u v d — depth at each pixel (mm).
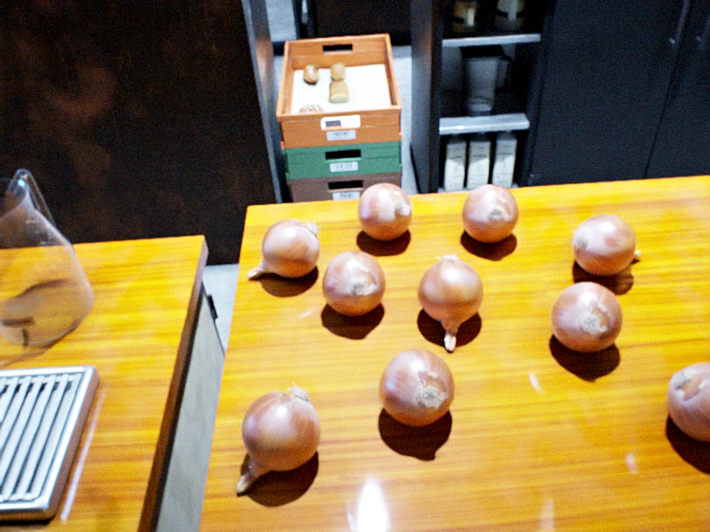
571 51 1879
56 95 1774
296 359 726
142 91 1779
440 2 1787
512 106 2166
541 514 573
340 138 2051
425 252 855
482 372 698
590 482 593
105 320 762
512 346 724
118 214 2061
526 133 2119
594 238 759
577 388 675
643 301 765
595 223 768
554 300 775
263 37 2133
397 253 857
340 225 909
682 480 589
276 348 741
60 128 1844
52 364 713
